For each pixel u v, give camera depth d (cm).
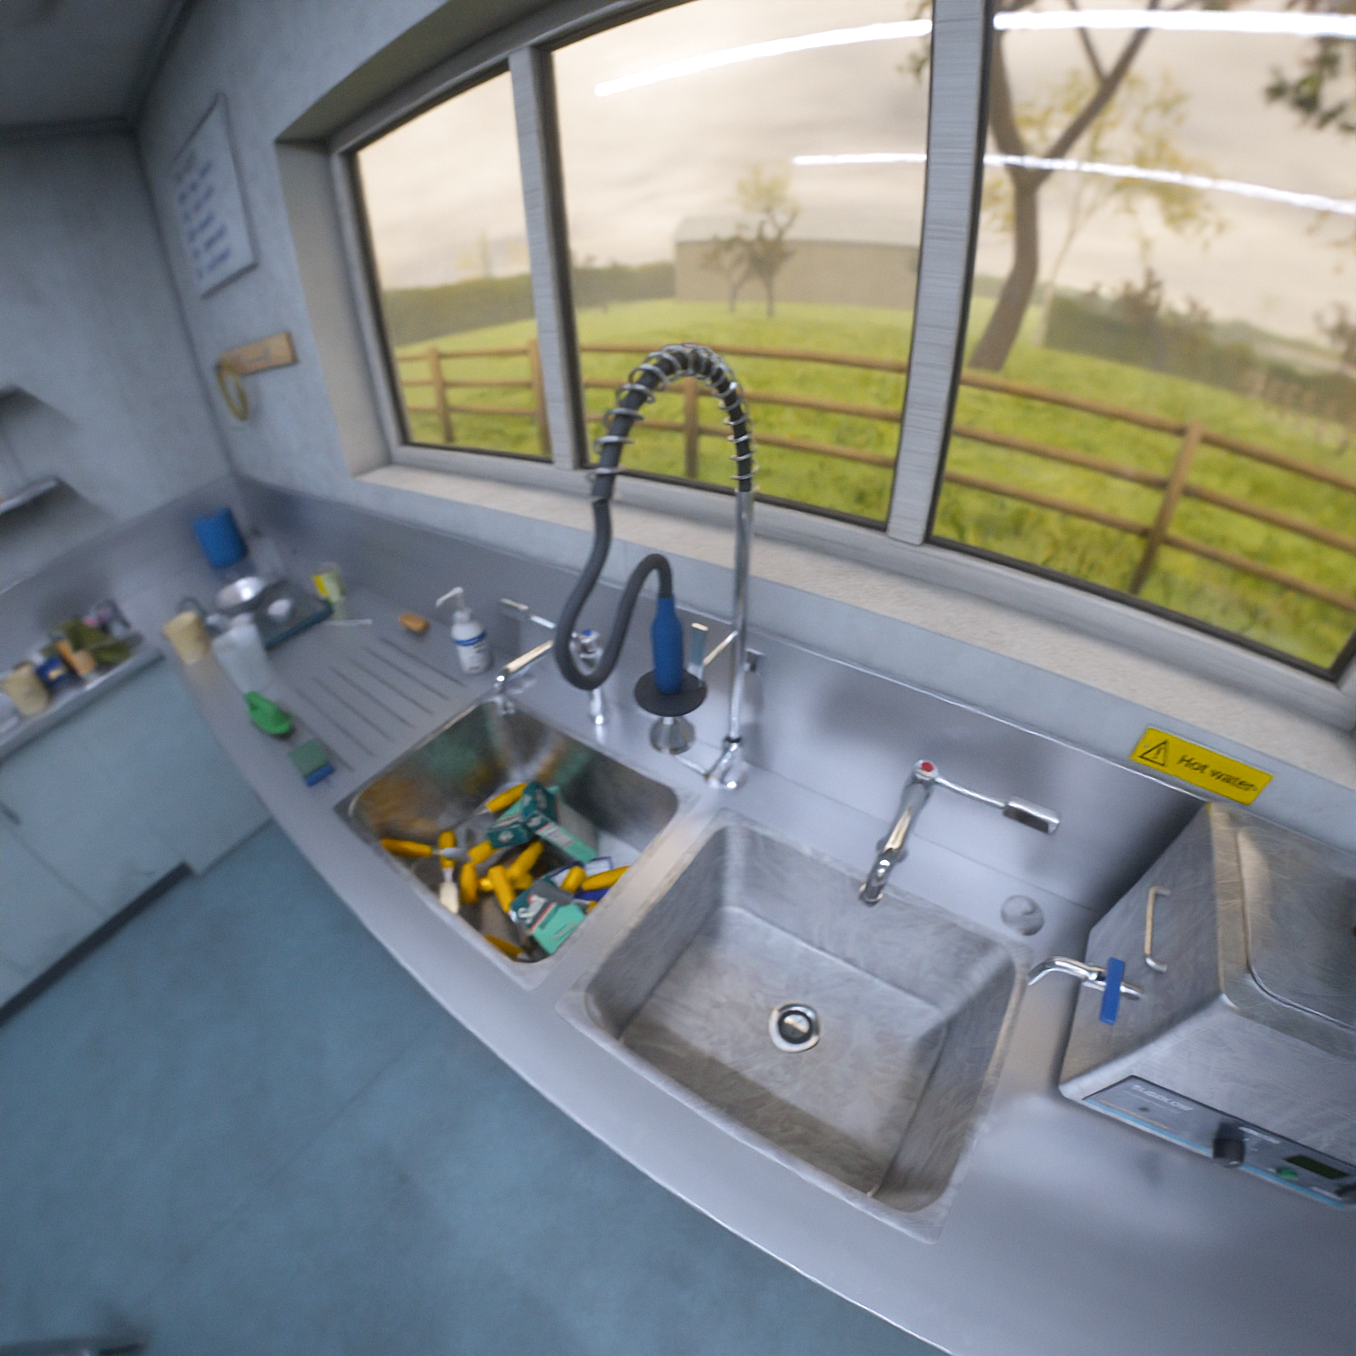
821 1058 77.0
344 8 53.9
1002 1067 53.4
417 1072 129.1
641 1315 83.6
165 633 126.1
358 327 117.0
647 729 105.0
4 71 61.9
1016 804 57.8
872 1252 40.2
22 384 118.1
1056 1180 42.0
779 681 82.8
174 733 158.8
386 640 133.9
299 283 101.3
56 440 134.1
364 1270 87.7
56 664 138.2
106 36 67.2
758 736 92.0
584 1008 64.8
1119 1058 40.5
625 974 76.0
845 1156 64.7
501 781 125.5
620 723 106.6
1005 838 71.7
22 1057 112.3
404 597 145.8
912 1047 76.4
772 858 86.9
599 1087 56.8
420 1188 104.9
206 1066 123.0
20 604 139.3
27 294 108.2
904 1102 69.7
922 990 81.1
